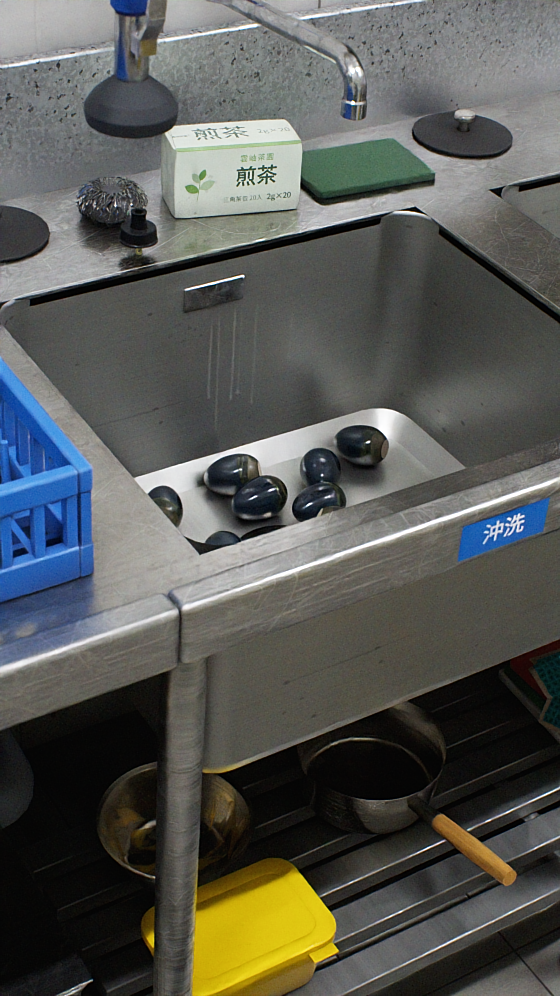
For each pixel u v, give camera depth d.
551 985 1.961
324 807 1.889
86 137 1.708
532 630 1.546
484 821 1.931
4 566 1.167
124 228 1.603
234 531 1.722
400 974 1.763
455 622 1.470
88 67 1.663
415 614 1.430
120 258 1.612
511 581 1.481
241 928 1.670
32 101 1.650
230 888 1.711
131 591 1.204
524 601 1.511
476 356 1.724
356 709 1.463
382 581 1.275
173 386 1.704
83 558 1.202
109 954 1.958
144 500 1.294
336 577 1.241
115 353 1.637
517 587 1.492
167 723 1.299
